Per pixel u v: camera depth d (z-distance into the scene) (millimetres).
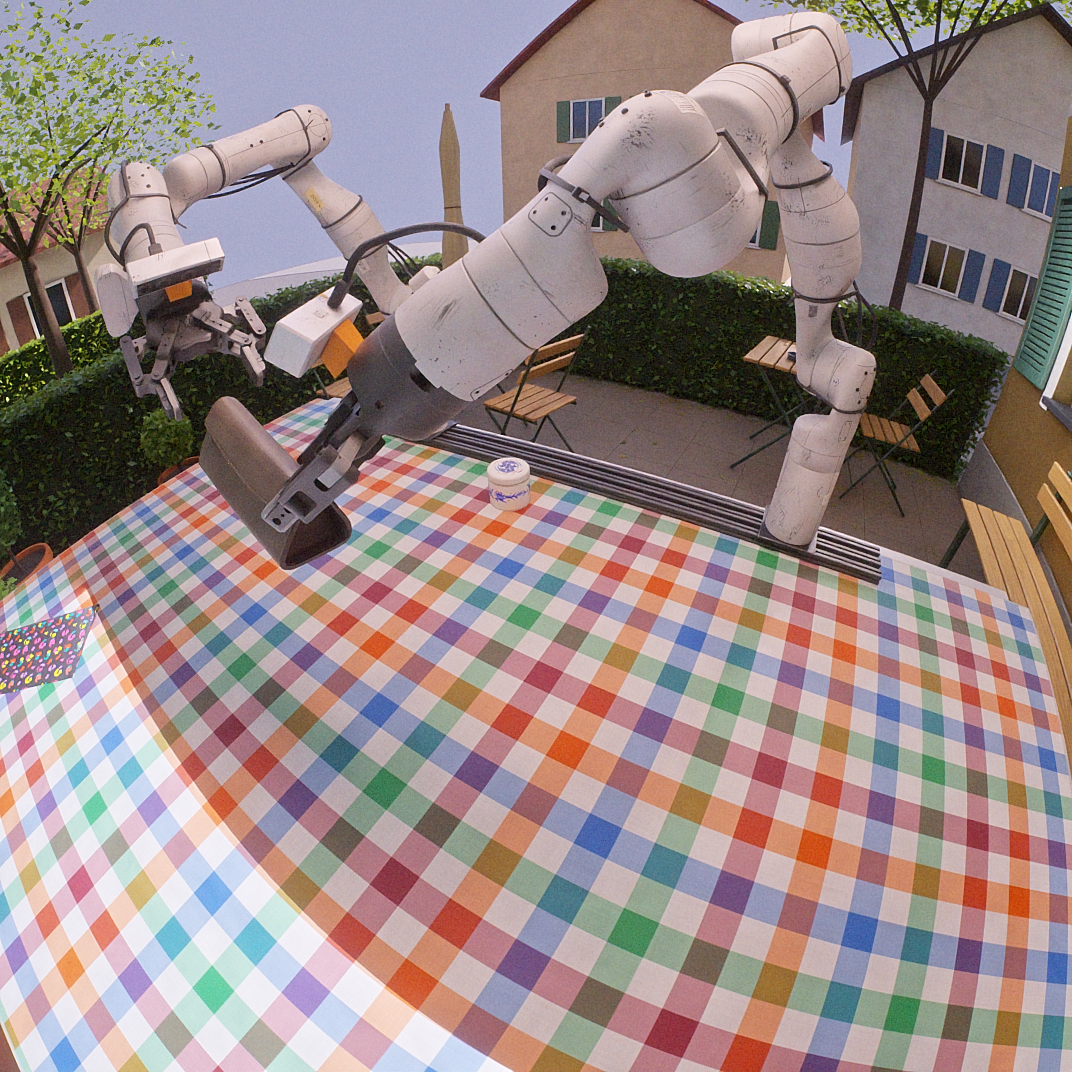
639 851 390
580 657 583
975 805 364
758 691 531
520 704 529
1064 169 1160
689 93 200
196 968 251
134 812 364
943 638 569
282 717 497
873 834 369
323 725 494
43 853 282
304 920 317
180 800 390
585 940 323
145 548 750
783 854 371
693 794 434
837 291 444
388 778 448
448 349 230
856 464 2847
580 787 447
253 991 250
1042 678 479
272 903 324
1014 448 1914
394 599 662
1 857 252
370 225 680
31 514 1690
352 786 437
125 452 2169
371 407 248
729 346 3187
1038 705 446
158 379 311
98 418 1945
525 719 513
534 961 307
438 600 662
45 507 1765
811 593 661
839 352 533
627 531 786
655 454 2872
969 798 373
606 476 886
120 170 285
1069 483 1227
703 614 636
